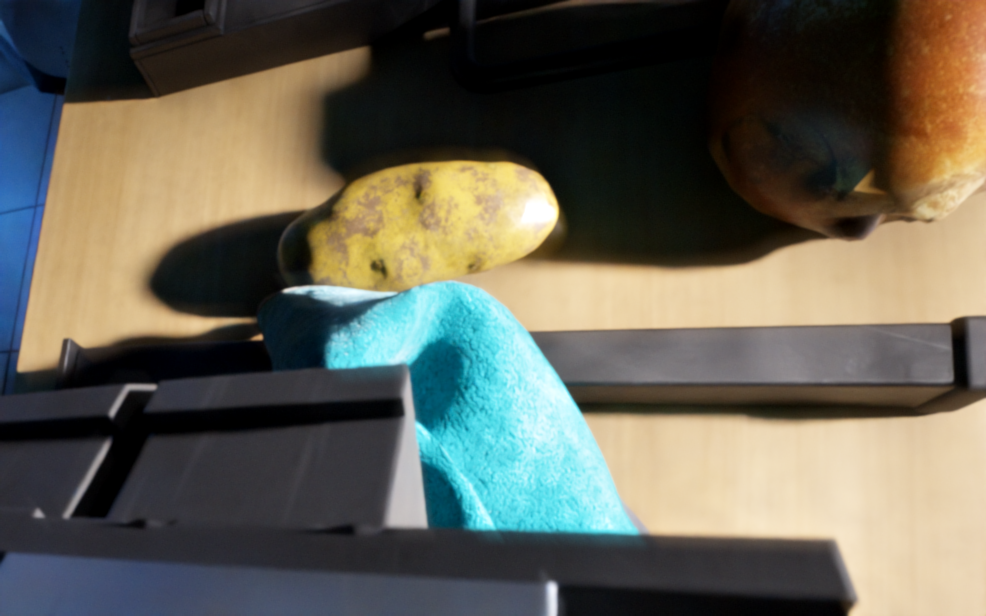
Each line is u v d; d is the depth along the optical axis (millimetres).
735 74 174
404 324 144
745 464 194
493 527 160
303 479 51
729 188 207
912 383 164
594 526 169
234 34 271
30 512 54
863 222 176
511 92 242
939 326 163
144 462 59
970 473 171
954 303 178
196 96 303
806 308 193
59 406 67
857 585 178
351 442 52
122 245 305
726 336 182
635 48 211
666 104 219
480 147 244
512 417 161
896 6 142
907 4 141
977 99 142
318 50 275
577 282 222
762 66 166
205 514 52
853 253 190
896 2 142
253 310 271
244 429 58
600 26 233
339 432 53
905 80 145
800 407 190
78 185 324
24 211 1571
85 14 345
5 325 1529
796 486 187
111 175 316
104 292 305
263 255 274
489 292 234
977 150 148
